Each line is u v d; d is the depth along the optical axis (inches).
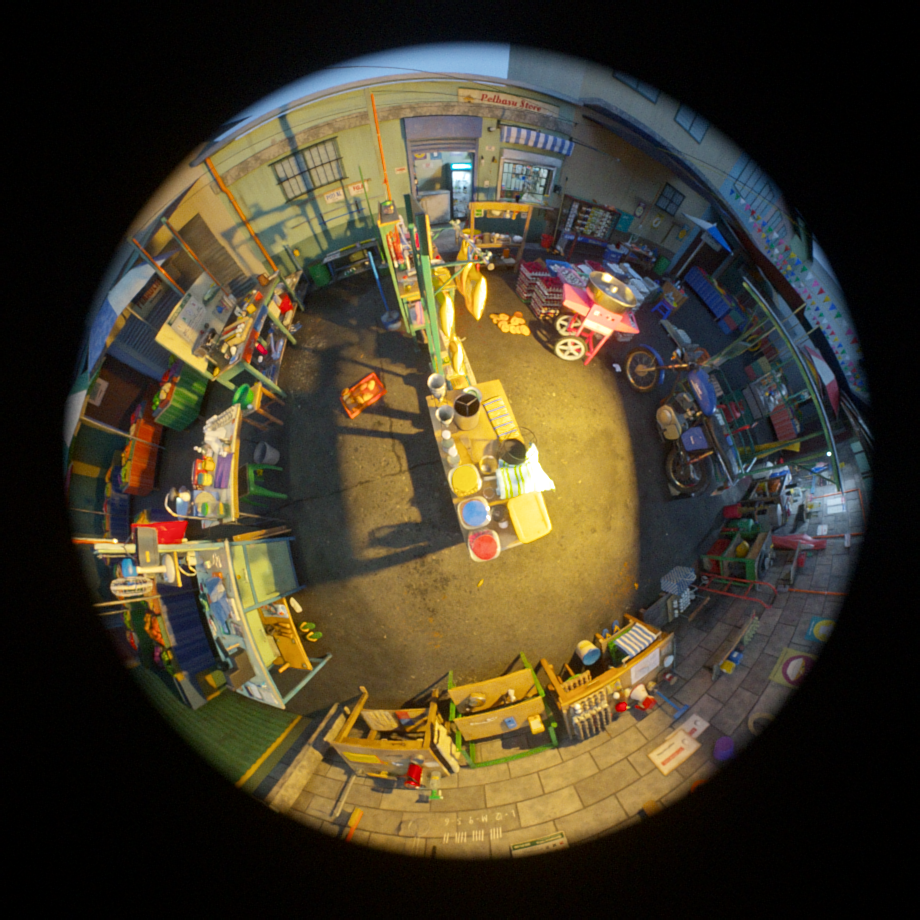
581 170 57.09
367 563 60.74
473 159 54.53
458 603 58.33
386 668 49.33
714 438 43.29
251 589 33.48
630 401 80.60
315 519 63.66
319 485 67.11
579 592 59.22
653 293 87.42
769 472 56.26
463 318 89.60
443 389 37.45
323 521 63.68
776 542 30.09
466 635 55.00
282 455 69.54
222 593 26.12
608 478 70.63
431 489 68.35
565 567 61.91
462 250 26.80
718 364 53.65
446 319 30.62
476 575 61.16
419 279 33.64
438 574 60.92
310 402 76.25
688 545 62.29
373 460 70.36
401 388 78.22
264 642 27.97
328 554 60.57
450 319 30.97
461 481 31.84
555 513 67.02
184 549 18.52
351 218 73.34
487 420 43.82
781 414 69.86
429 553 62.73
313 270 87.76
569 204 85.79
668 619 50.10
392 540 63.37
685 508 67.20
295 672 43.08
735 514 57.17
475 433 42.98
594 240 107.83
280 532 55.45
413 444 72.29
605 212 87.76
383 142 34.56
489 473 38.02
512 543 37.34
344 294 97.24
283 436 71.79
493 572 61.52
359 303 93.83
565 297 58.79
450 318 30.77
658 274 133.82
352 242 89.46
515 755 22.31
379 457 70.71
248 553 37.80
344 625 53.37
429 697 46.14
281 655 36.94
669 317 107.56
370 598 57.31
